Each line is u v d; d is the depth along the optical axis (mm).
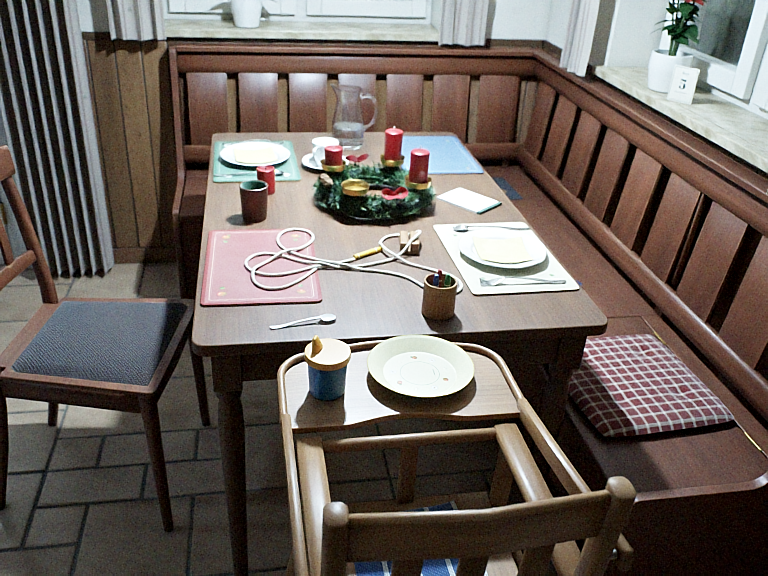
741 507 1526
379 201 1866
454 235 1822
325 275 1618
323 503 1044
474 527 795
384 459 2187
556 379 1603
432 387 1268
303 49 2793
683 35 2138
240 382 1450
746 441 1652
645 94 2190
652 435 1655
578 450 1777
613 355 1872
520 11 2931
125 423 2268
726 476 1548
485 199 2036
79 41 2640
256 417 2324
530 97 3113
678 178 2025
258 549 1870
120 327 1884
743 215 1755
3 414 1781
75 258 3040
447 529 793
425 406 1228
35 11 2570
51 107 2736
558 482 1905
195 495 2024
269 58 2814
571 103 2678
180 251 2670
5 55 2568
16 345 1824
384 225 1867
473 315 1498
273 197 1994
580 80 2542
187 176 2921
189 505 1988
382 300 1534
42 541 1857
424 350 1362
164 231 3137
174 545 1868
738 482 1534
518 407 1230
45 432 2214
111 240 3117
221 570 1808
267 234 1775
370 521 779
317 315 1469
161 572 1794
